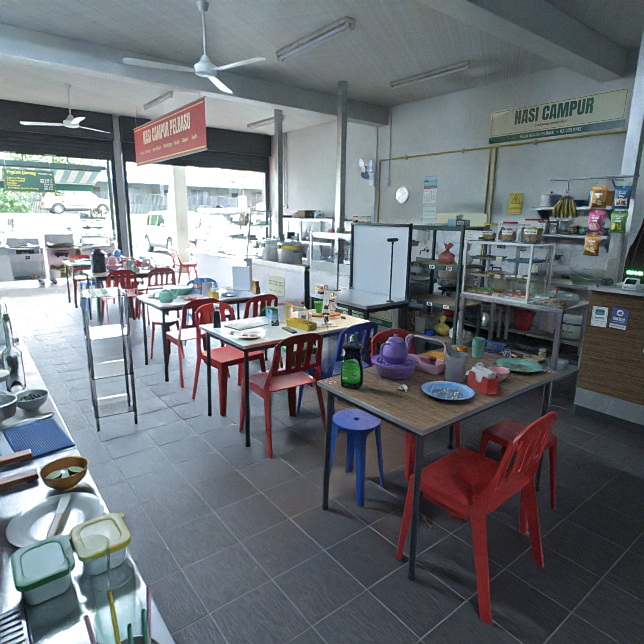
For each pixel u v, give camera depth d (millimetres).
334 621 1829
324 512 2500
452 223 4621
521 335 6321
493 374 2211
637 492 2722
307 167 9723
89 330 3220
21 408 1641
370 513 2496
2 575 912
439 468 2141
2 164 9908
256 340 3121
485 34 4608
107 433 3366
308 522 2417
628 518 2481
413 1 3920
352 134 8523
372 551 2214
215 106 7827
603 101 5235
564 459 3080
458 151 6758
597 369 3604
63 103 7744
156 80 5434
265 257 7550
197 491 2676
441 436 3384
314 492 2680
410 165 7546
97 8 4128
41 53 4712
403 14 4174
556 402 4033
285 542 2267
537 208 5722
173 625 1803
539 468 2682
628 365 3428
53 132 8016
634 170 3700
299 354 3050
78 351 5345
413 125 7393
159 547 2223
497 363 2621
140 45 5025
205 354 3829
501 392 2246
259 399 4021
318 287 6340
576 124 5489
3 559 954
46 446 1407
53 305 7967
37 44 4678
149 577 2039
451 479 2055
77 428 3438
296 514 2481
